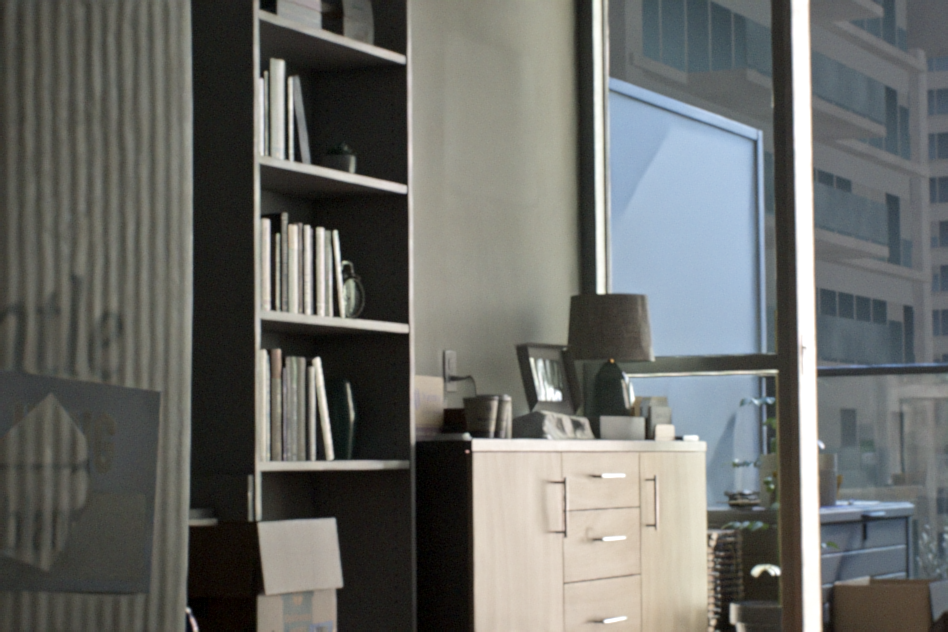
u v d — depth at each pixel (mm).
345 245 5896
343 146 5762
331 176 5491
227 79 5222
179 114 728
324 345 5907
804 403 7196
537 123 7287
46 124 672
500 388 6979
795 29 7256
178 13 730
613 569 6568
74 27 686
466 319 6794
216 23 5242
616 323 7110
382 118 5870
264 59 5330
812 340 7289
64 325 675
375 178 5869
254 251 5167
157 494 711
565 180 7462
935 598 7696
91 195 688
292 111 5422
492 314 6950
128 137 705
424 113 6607
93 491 683
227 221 5201
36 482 661
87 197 686
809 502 7202
